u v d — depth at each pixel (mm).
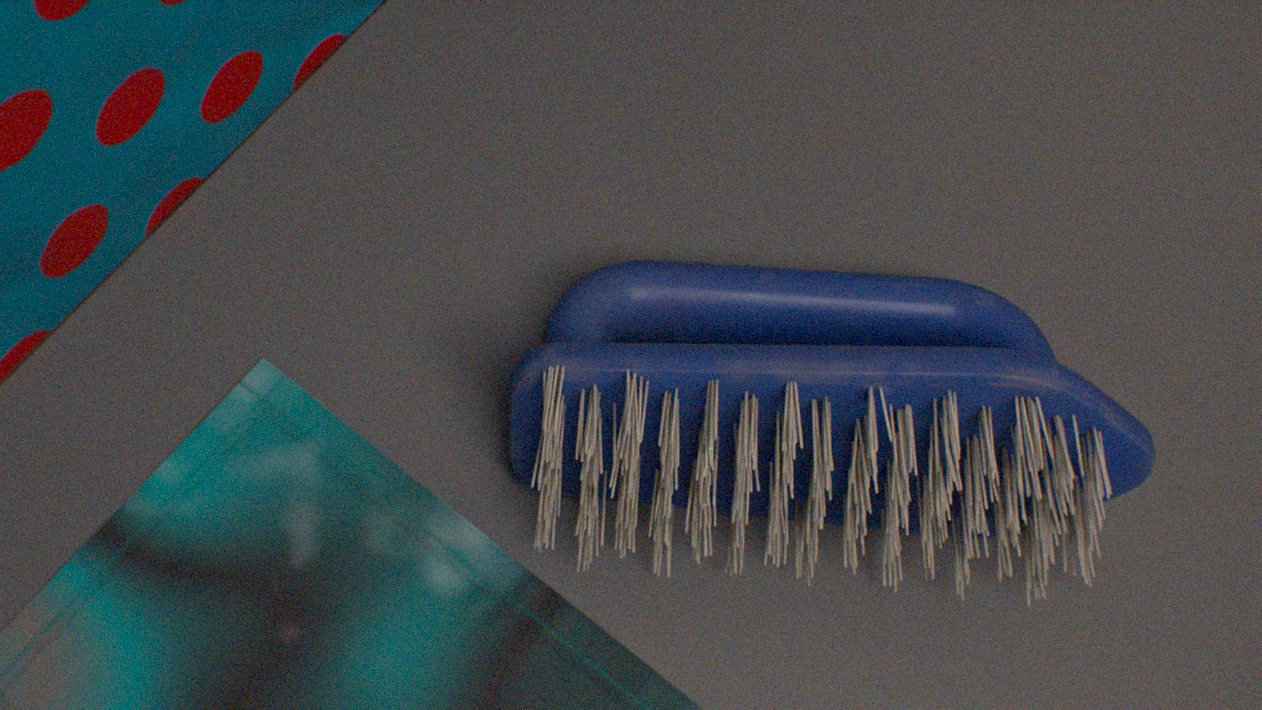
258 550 525
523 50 584
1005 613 522
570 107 577
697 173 570
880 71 584
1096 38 589
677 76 582
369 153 571
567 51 585
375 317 552
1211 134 577
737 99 579
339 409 541
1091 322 554
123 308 551
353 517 528
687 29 588
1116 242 564
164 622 517
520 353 548
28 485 532
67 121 490
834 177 570
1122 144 575
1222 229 566
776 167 571
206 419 538
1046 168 572
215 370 545
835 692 514
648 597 522
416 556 525
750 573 525
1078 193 569
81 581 521
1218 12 593
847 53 586
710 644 518
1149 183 571
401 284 555
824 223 565
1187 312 556
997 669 517
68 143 496
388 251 559
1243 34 590
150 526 527
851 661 517
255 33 540
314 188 566
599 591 523
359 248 559
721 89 580
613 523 530
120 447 536
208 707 509
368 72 581
